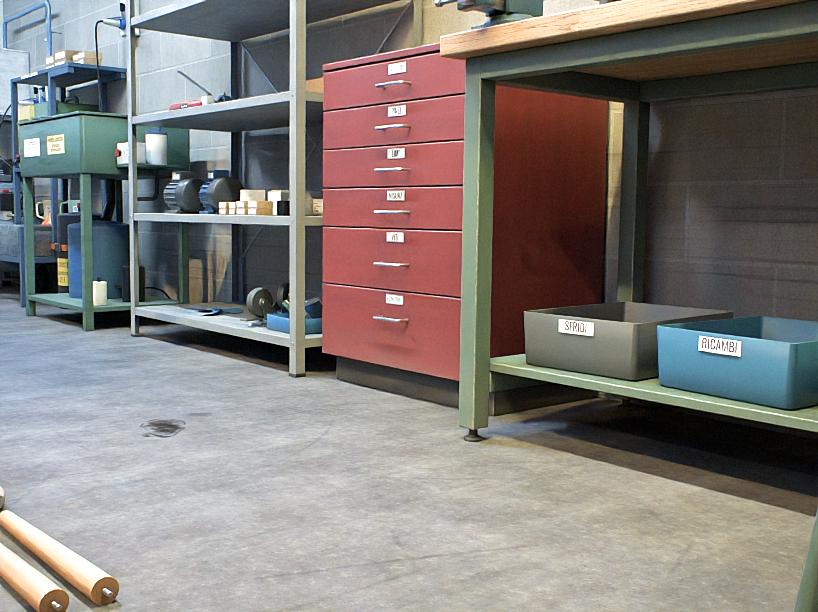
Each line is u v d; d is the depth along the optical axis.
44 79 5.182
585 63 1.822
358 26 3.428
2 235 5.069
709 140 2.371
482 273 2.093
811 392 1.665
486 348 2.121
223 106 3.179
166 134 3.999
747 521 1.600
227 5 3.300
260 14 3.444
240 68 4.025
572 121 2.489
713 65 2.128
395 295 2.595
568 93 2.262
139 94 4.835
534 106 2.389
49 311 4.721
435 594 1.276
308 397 2.619
